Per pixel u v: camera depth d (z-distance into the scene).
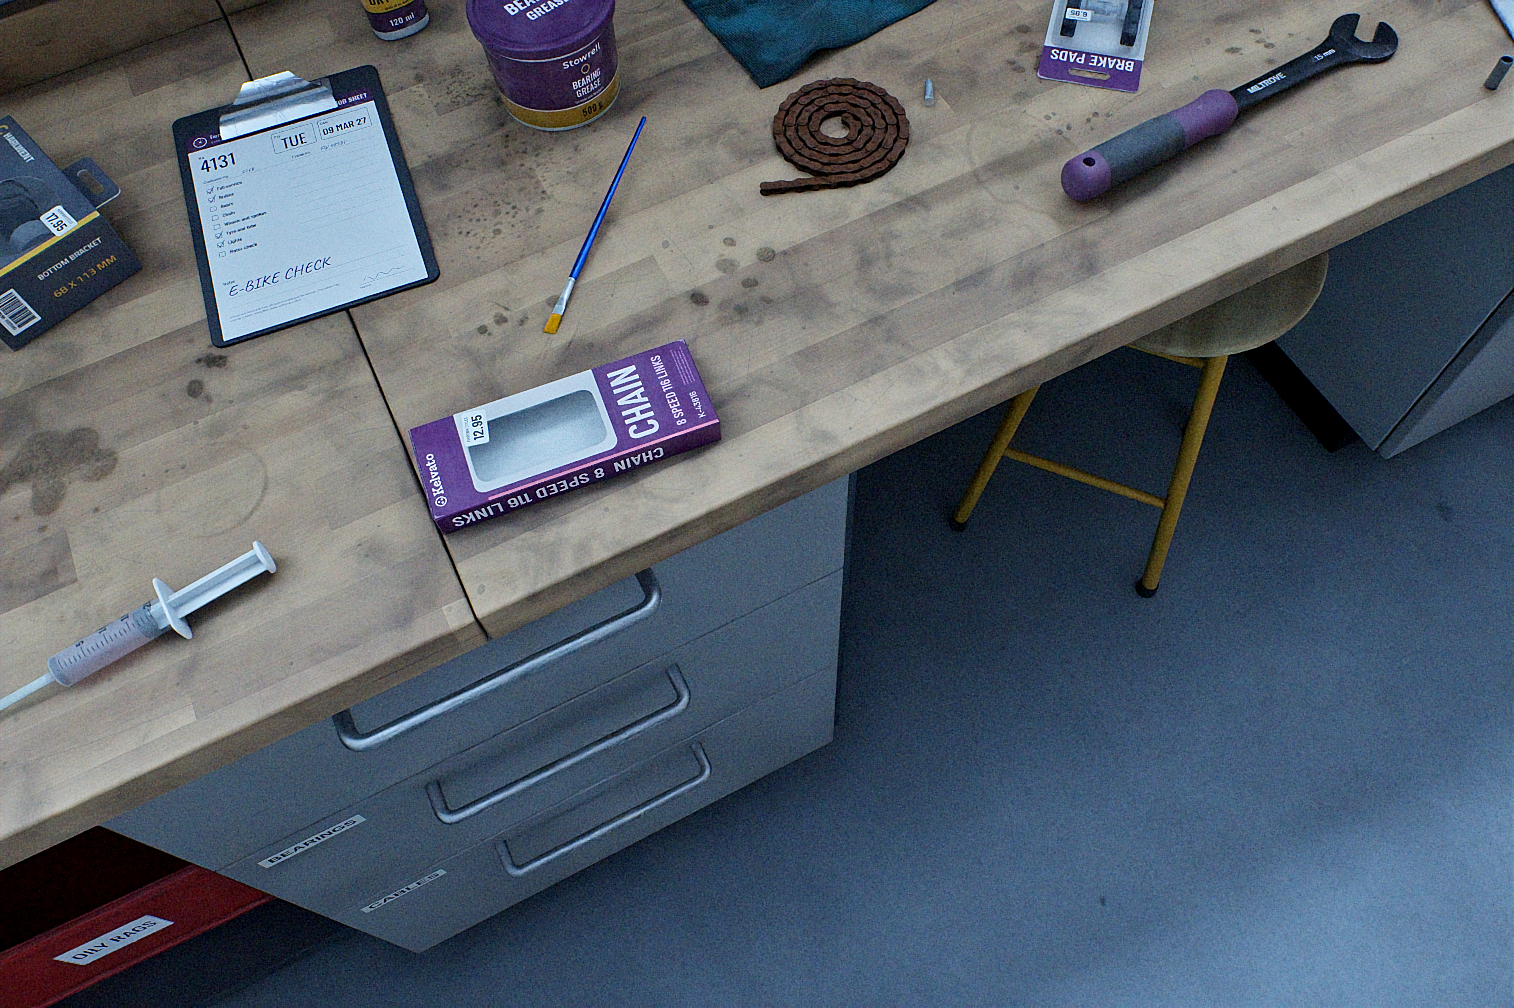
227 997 1.457
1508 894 1.452
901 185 0.862
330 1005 1.447
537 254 0.845
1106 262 0.820
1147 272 0.815
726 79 0.922
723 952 1.458
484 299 0.828
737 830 1.528
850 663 1.631
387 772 0.899
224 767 0.768
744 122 0.899
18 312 0.805
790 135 0.881
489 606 0.714
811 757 1.570
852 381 0.782
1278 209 0.837
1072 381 1.838
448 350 0.808
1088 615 1.651
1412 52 0.905
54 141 0.920
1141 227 0.834
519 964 1.461
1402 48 0.908
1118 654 1.621
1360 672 1.595
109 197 0.848
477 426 0.751
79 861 1.376
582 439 0.768
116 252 0.829
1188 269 0.814
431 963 1.466
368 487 0.758
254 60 0.955
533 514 0.744
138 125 0.925
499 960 1.464
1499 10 0.915
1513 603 1.633
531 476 0.732
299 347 0.814
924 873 1.493
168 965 1.321
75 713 0.693
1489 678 1.583
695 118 0.903
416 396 0.791
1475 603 1.635
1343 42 0.902
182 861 1.371
